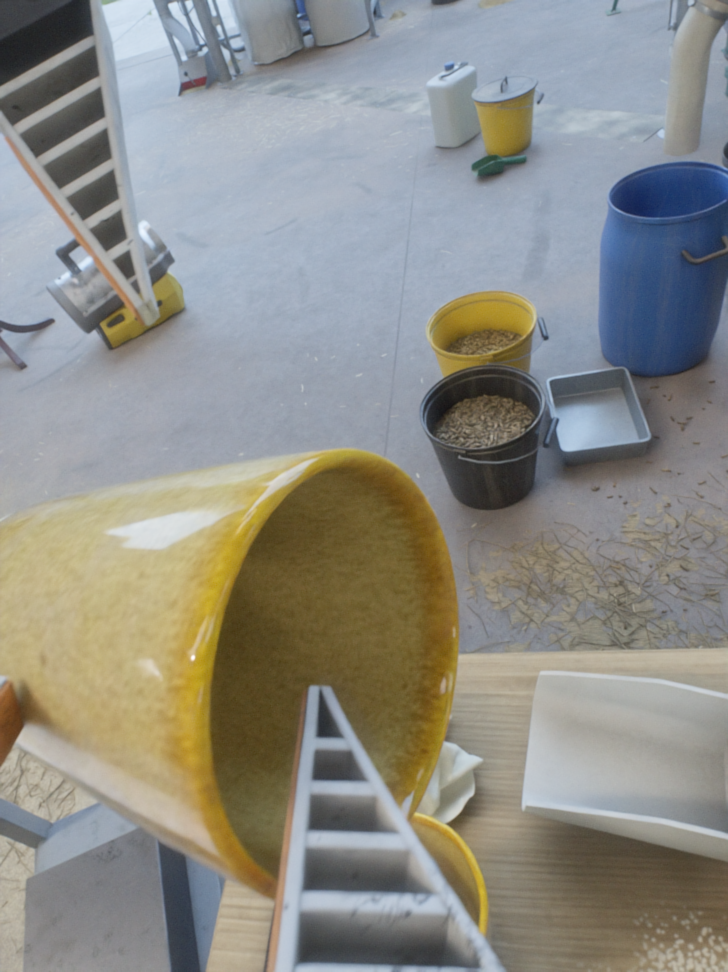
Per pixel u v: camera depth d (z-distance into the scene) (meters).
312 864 0.091
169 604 0.096
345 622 0.166
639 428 1.686
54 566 0.122
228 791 0.143
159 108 5.193
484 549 1.590
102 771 0.106
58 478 2.225
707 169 1.616
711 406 1.711
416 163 3.222
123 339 2.718
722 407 1.700
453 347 1.918
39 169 0.150
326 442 2.001
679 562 1.436
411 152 3.331
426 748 0.144
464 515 1.676
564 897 0.389
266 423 2.139
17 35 0.151
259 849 0.118
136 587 0.102
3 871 1.354
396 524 0.147
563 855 0.403
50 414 2.516
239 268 2.943
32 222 4.104
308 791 0.097
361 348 2.287
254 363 2.394
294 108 4.310
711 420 1.680
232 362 2.436
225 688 0.176
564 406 1.845
